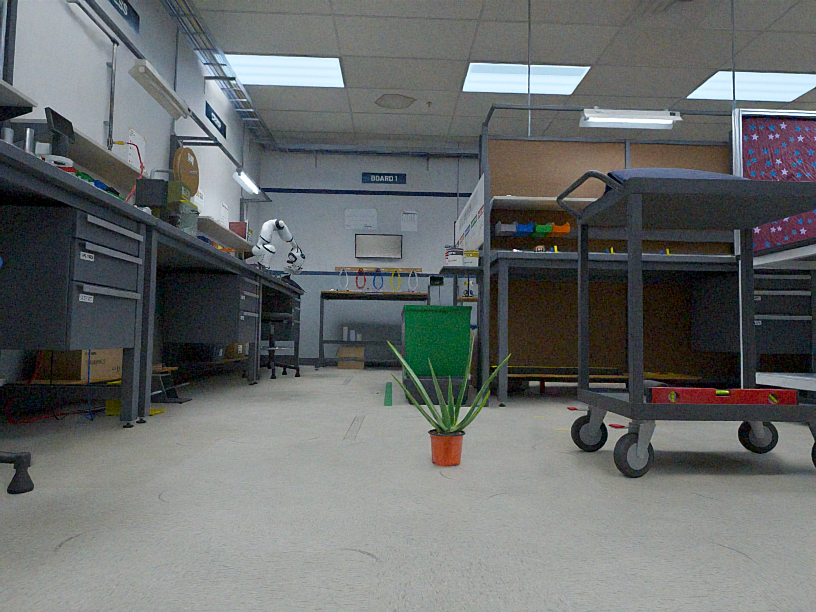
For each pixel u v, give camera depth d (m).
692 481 1.431
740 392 1.540
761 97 5.481
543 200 3.461
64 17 2.735
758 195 1.478
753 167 2.869
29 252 1.702
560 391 3.846
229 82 4.878
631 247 1.464
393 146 6.572
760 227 2.851
